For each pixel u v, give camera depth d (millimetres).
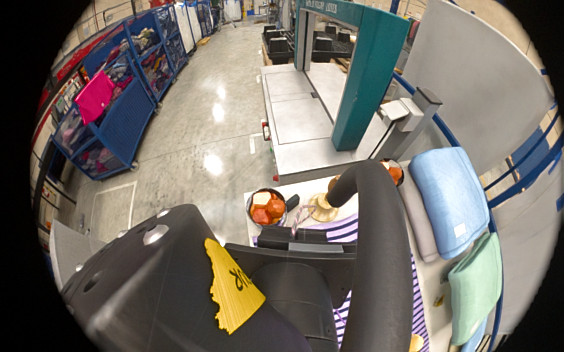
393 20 212
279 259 101
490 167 527
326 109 785
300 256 101
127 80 1097
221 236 1188
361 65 343
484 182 1560
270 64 1439
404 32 236
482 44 231
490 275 157
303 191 451
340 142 595
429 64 662
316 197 420
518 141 241
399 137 438
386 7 4323
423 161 351
